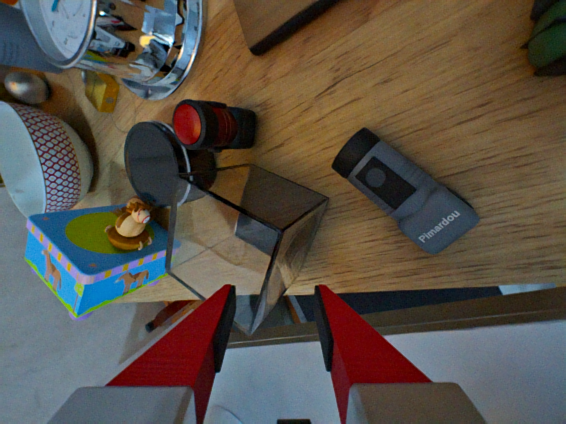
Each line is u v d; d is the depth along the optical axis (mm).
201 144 151
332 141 167
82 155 300
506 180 127
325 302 97
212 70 203
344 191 171
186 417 54
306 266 200
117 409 52
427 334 266
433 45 129
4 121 308
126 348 954
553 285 667
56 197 279
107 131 300
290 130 180
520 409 238
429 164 142
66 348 814
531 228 126
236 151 209
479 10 118
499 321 236
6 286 740
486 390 249
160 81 226
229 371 463
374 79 146
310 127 172
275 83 178
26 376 727
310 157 177
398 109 144
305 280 204
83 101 311
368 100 150
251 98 190
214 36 194
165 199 205
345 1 145
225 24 187
